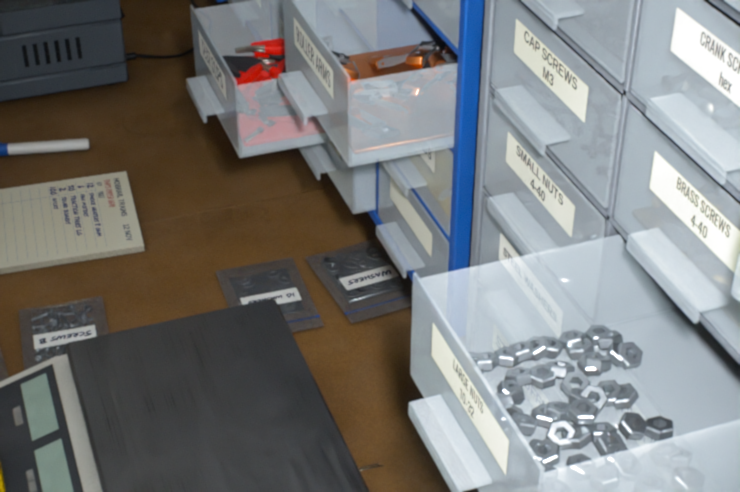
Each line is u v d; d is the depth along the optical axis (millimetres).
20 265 1197
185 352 975
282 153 1374
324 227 1260
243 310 1018
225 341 986
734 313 468
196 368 960
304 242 1239
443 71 729
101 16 1438
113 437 900
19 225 1250
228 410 923
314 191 1313
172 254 1222
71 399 960
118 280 1188
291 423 912
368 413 1041
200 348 979
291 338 989
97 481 891
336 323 1136
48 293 1172
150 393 937
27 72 1445
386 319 1141
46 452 921
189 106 1459
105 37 1454
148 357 971
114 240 1229
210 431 905
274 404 928
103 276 1193
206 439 898
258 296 1154
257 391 939
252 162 1359
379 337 1120
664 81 481
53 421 944
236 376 953
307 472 872
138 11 1665
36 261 1201
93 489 885
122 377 952
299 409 924
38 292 1173
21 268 1199
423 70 738
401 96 715
